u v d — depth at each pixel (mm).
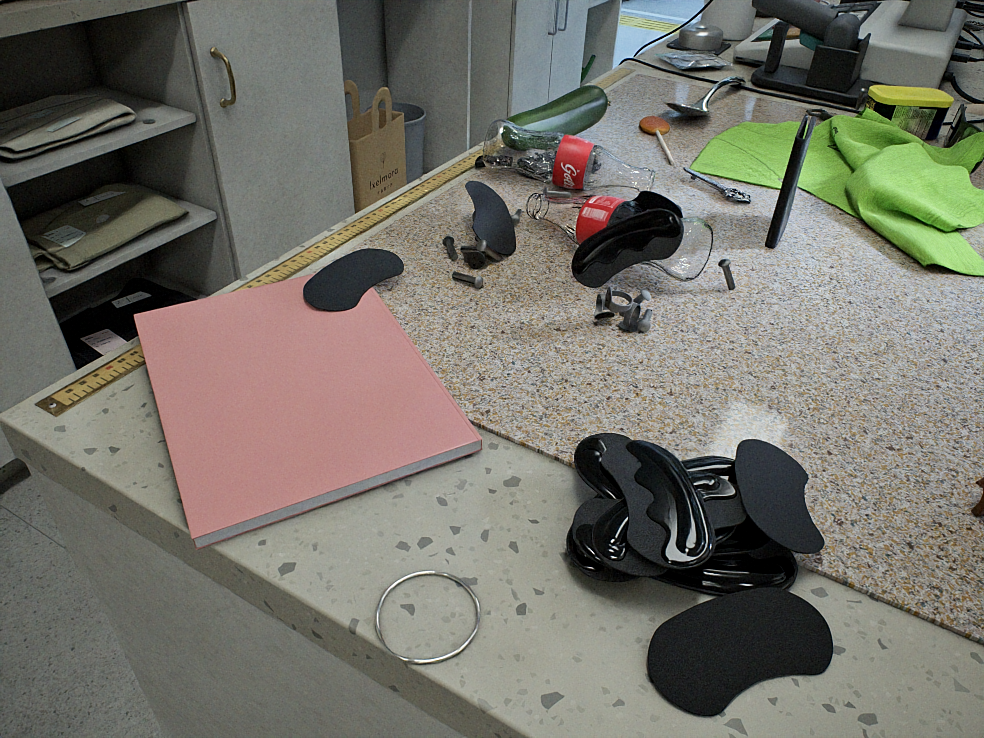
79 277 1564
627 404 498
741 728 329
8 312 1426
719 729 328
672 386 516
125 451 448
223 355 508
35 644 1318
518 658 351
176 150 1777
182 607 473
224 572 405
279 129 1865
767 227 719
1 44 1582
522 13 2675
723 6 1273
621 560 371
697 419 489
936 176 784
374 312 554
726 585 384
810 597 386
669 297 609
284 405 470
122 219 1678
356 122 2405
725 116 974
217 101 1676
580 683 343
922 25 1144
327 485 419
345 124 2071
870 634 370
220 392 478
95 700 1242
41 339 1504
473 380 512
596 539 380
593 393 506
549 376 519
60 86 1718
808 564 399
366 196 2367
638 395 507
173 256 2018
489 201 687
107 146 1518
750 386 520
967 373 543
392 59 2674
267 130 1832
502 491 435
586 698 337
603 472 422
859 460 465
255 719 518
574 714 331
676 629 360
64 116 1522
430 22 2519
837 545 410
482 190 692
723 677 345
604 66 3568
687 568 363
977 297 630
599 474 422
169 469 438
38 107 1591
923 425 494
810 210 754
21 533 1508
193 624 479
